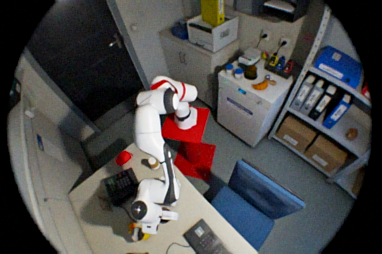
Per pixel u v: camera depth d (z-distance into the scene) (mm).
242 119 1609
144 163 1151
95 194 1053
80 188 1093
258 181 871
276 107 1399
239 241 810
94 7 1391
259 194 965
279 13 1085
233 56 1839
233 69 1455
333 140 1421
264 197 943
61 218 834
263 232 1031
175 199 636
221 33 1483
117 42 1766
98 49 1670
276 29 1348
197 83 2118
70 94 1729
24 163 579
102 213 978
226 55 1734
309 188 1540
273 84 1274
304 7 975
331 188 1494
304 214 1412
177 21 2123
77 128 2023
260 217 1090
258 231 1037
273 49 1502
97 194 1056
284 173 1672
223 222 877
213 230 860
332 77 955
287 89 1302
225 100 1628
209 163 1840
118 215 963
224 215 1136
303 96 1240
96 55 1692
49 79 1472
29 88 1370
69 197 1061
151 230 654
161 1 1805
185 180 1044
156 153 618
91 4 1356
